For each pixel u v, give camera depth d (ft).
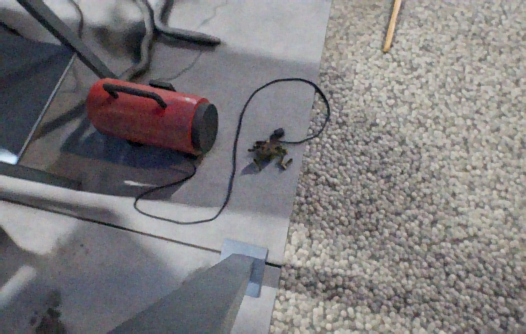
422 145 2.813
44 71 2.275
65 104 2.953
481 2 3.441
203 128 2.248
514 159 2.766
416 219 2.571
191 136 2.211
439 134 2.853
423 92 3.017
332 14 3.372
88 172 2.708
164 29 3.142
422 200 2.629
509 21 3.344
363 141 2.826
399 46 3.218
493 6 3.421
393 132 2.859
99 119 2.221
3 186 2.660
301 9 3.393
